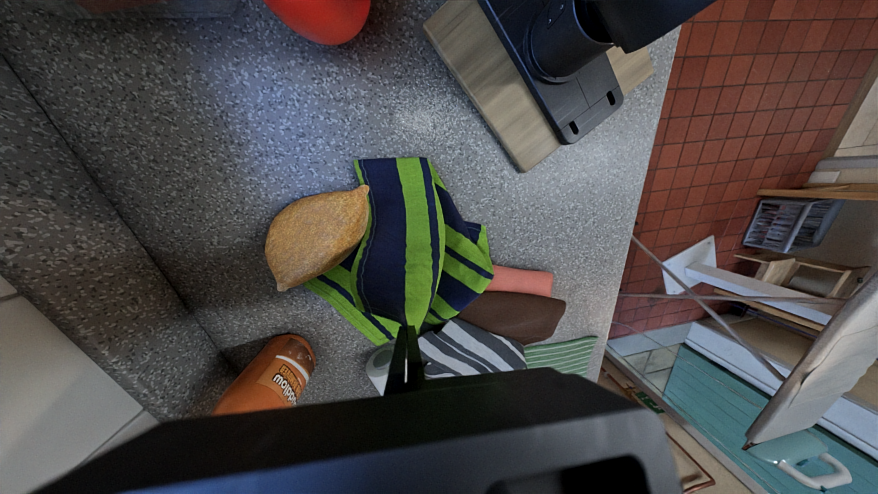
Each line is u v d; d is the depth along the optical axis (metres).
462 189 0.242
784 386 0.705
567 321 0.349
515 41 0.182
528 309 0.273
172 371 0.216
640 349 1.939
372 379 0.263
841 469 0.758
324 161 0.210
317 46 0.178
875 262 1.341
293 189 0.214
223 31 0.166
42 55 0.156
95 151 0.180
